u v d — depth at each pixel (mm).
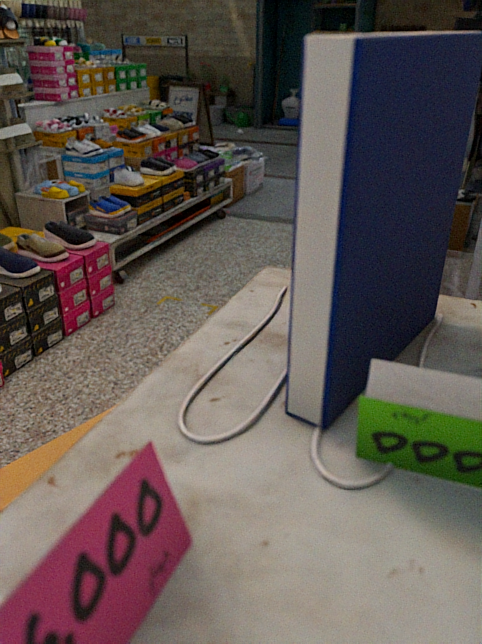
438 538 253
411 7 7655
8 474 1707
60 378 2457
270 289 493
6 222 3361
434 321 439
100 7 9487
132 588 215
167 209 3734
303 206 269
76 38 4558
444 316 446
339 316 288
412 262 358
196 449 305
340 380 314
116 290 3281
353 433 317
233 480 285
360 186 264
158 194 3594
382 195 288
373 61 239
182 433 315
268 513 265
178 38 9125
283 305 464
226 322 437
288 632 214
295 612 221
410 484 282
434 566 240
